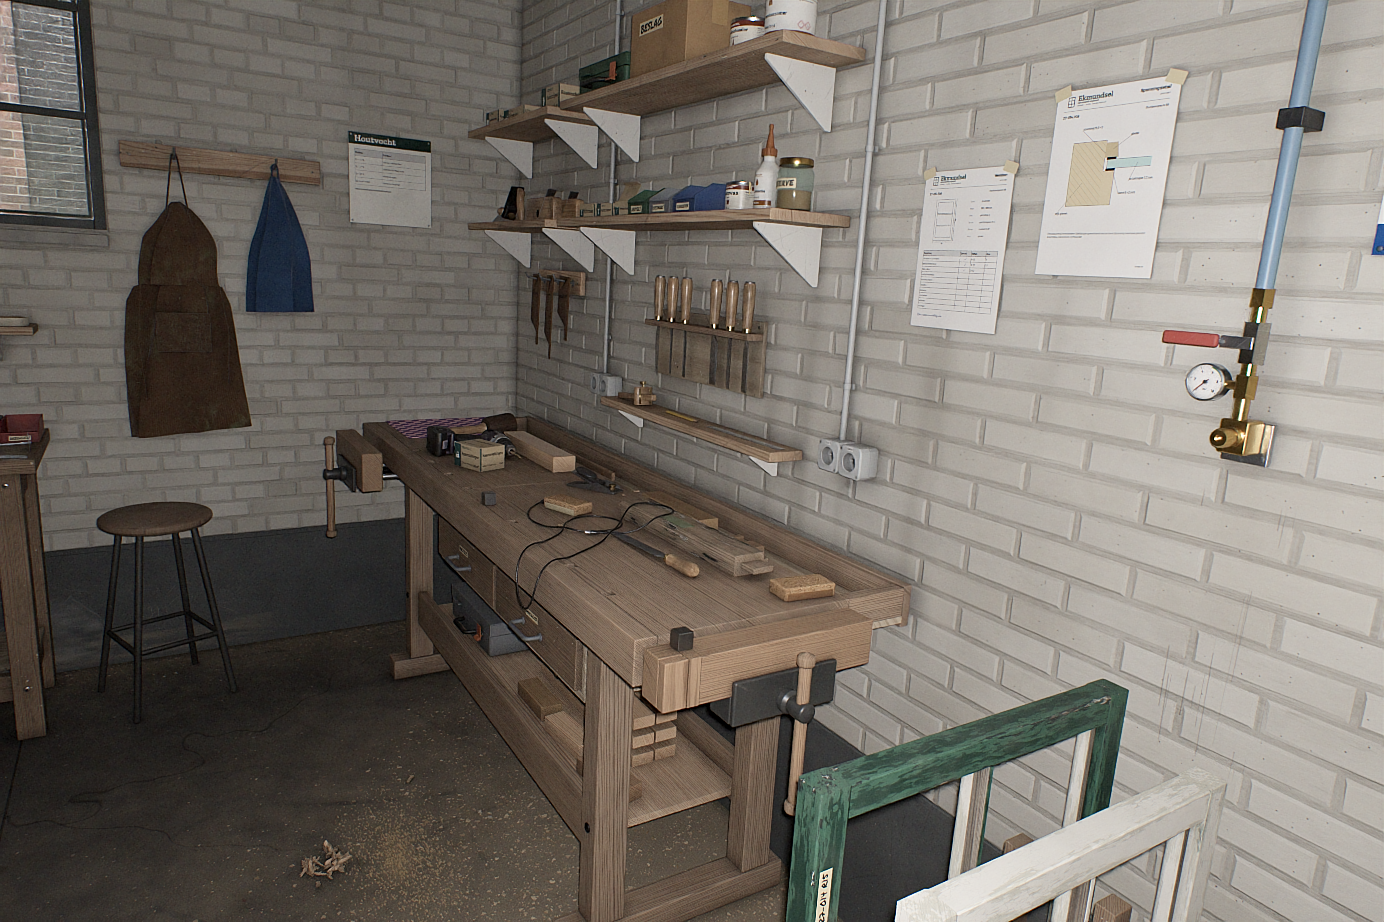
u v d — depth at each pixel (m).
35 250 2.768
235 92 2.963
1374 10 1.092
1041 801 1.584
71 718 2.749
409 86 3.246
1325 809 1.195
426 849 2.239
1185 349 1.315
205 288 2.984
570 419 3.249
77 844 2.181
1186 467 1.325
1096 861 1.042
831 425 2.007
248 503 3.248
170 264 2.915
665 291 2.608
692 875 2.097
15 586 2.528
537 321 3.307
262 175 3.038
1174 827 1.132
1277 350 1.209
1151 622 1.386
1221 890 1.319
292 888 2.074
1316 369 1.170
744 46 1.834
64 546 2.970
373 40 3.153
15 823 2.245
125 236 2.884
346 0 3.083
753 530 2.210
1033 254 1.528
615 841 1.889
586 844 1.897
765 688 1.473
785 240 1.945
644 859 2.250
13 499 2.484
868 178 1.838
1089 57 1.417
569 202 2.932
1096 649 1.471
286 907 2.013
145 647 3.161
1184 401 1.322
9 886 2.027
